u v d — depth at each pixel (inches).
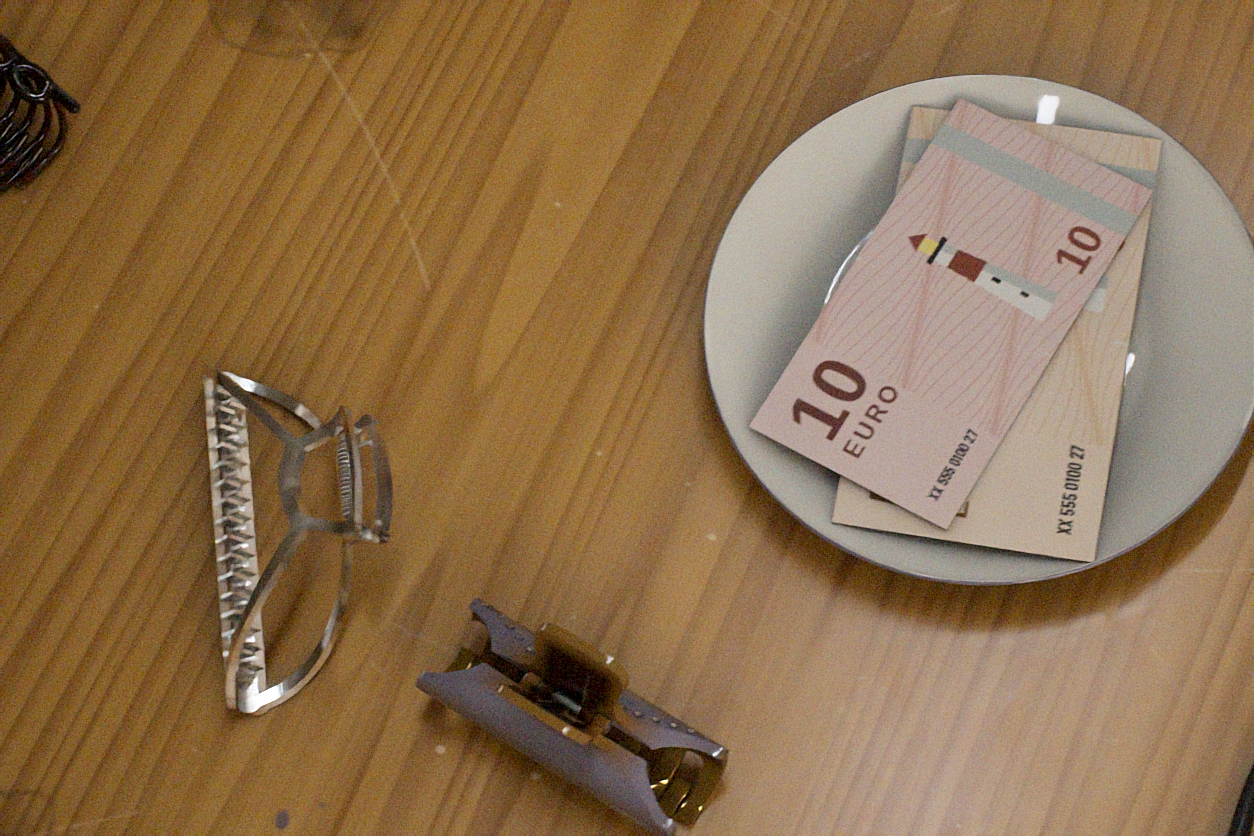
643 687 40.52
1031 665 40.30
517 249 42.96
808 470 40.84
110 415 42.42
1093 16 43.72
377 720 40.59
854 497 40.48
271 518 41.72
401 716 40.59
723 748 39.39
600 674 38.71
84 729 40.79
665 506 41.43
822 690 40.35
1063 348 40.98
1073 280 41.28
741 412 41.07
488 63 44.06
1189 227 41.76
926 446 40.56
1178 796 39.54
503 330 42.52
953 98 42.59
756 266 41.93
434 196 43.34
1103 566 40.73
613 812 39.93
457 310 42.67
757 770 40.02
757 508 41.33
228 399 42.19
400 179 43.47
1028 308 41.17
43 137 43.94
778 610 40.79
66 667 41.13
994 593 40.69
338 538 41.55
